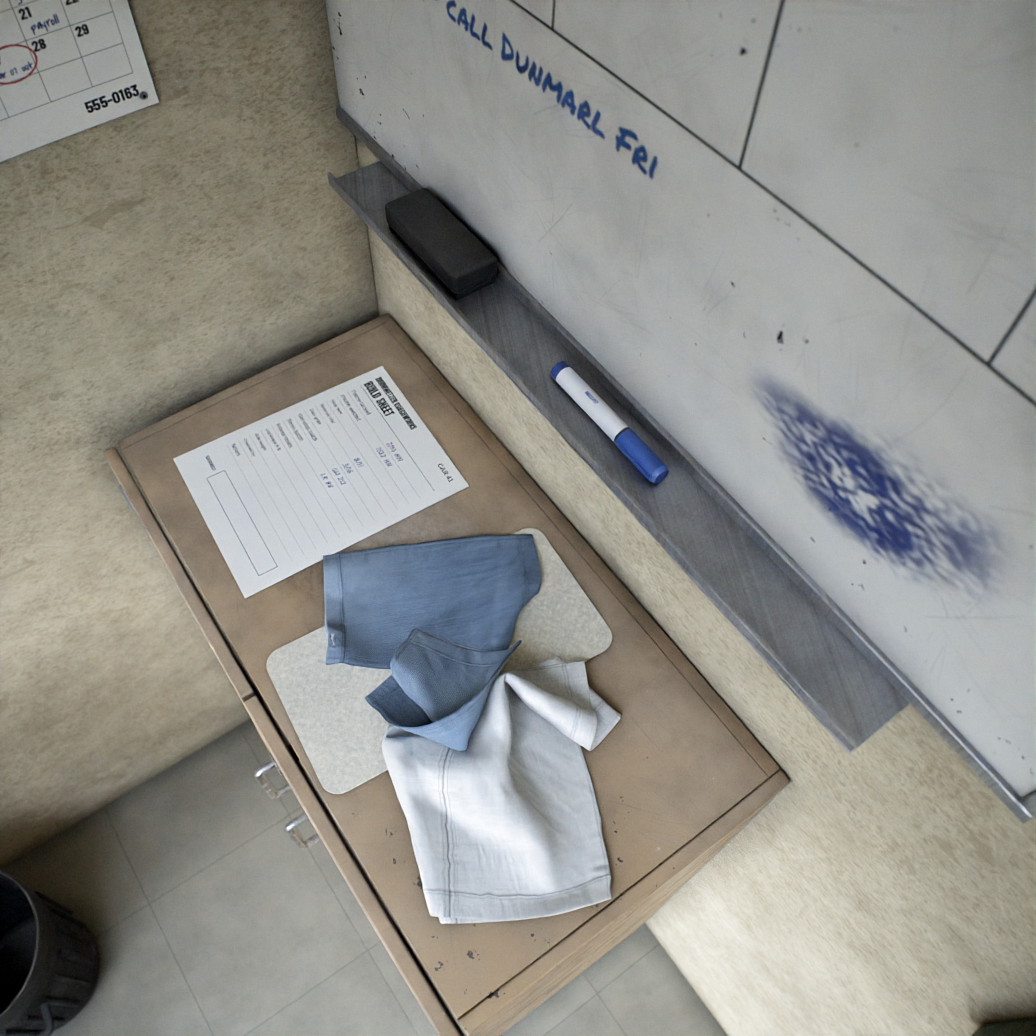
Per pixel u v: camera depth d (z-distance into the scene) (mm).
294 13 838
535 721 877
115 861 1697
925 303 442
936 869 714
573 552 988
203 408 1086
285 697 886
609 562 976
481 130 724
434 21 699
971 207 393
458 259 791
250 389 1103
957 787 638
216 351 1091
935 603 544
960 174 390
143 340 1012
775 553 660
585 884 797
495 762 814
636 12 509
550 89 617
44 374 963
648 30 509
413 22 728
